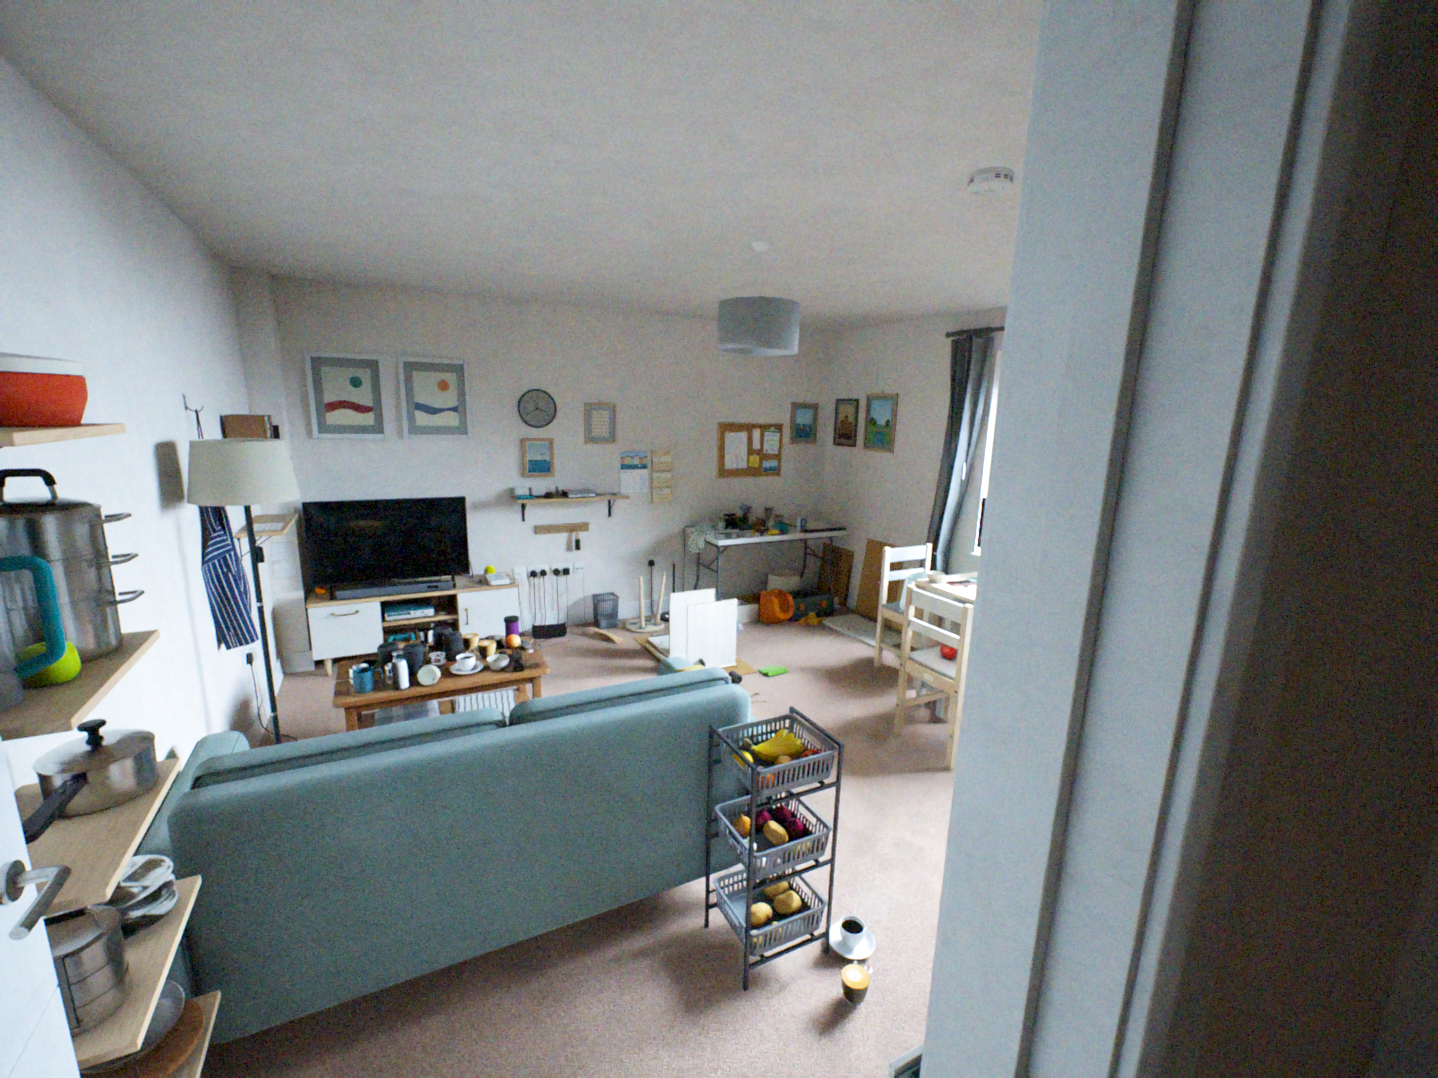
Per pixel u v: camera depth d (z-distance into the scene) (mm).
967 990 441
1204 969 346
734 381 5194
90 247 1712
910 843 2521
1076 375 327
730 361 5142
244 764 1495
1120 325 306
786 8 1123
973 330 4105
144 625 1866
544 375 4494
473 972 1893
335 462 4010
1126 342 305
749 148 1725
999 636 396
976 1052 422
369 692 2745
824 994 1853
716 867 2099
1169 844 321
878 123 1556
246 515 2287
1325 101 249
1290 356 267
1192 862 318
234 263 3376
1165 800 318
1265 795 380
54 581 942
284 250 3051
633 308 4530
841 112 1504
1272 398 271
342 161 1897
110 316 1806
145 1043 1283
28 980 849
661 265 3155
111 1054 1003
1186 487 297
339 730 3262
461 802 1653
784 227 2451
